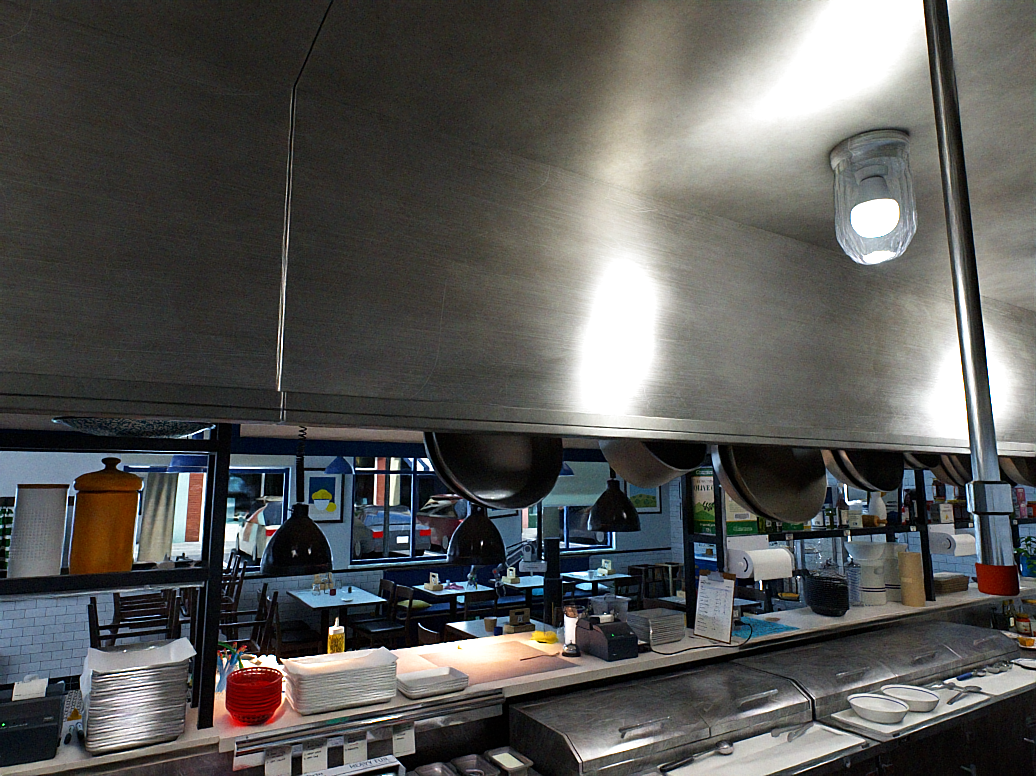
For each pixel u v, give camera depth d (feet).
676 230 3.762
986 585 1.173
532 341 3.139
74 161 2.245
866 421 4.501
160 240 2.353
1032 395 5.910
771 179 3.495
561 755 6.967
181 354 2.340
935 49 1.330
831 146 3.155
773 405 4.008
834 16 2.279
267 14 2.267
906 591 12.816
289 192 2.624
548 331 3.196
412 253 2.868
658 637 9.782
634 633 9.173
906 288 5.008
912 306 5.020
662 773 6.999
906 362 4.870
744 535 10.686
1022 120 2.932
